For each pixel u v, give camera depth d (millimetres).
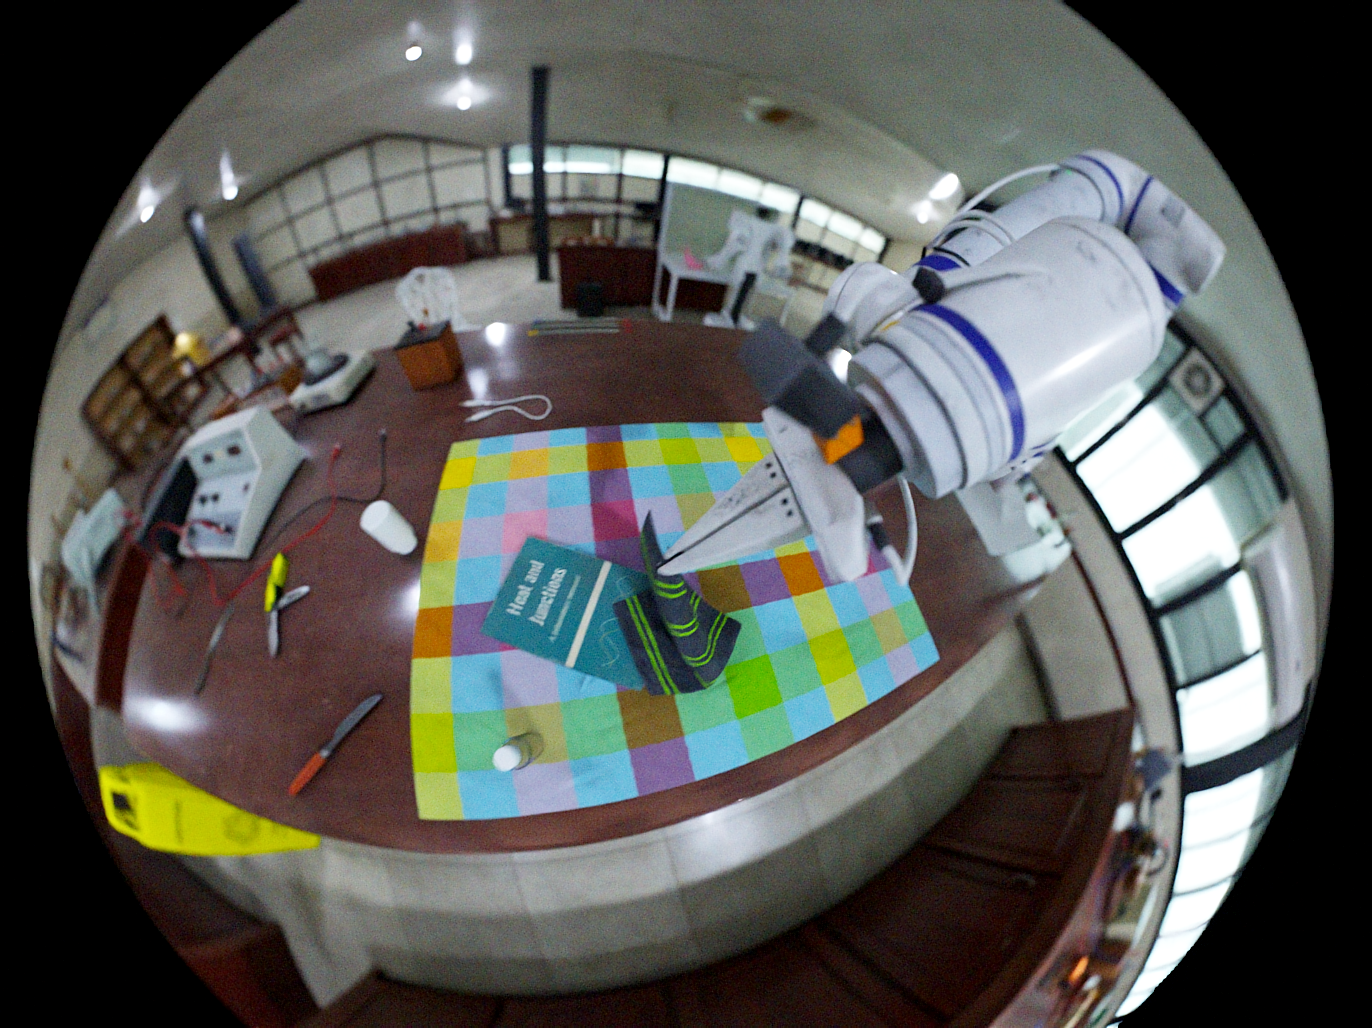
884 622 436
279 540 291
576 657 324
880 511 577
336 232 2248
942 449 99
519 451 484
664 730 311
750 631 393
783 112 1689
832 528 141
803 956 440
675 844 800
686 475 519
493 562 375
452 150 2202
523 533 407
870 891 635
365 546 338
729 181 6102
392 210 2592
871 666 391
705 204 1958
